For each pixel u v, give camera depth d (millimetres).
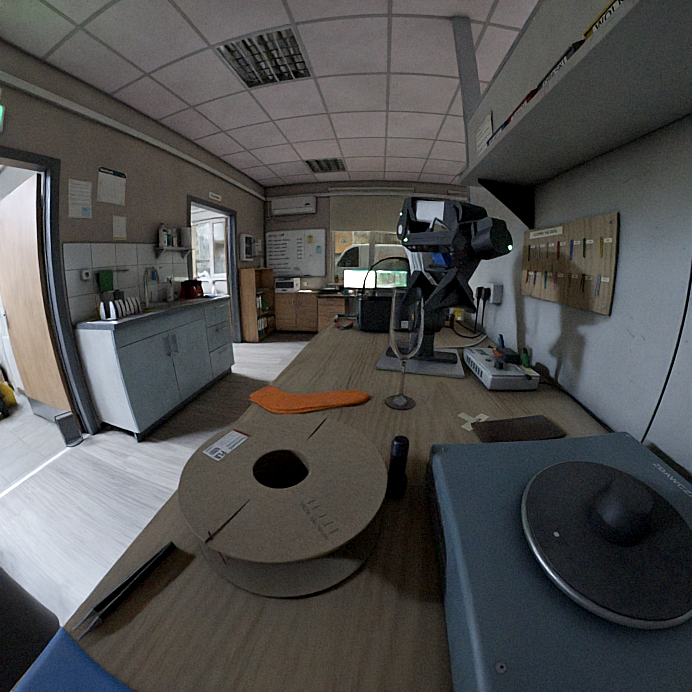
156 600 127
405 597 154
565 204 458
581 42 140
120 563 146
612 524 104
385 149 2891
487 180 603
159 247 2092
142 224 1914
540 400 466
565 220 469
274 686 86
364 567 185
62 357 1304
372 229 4415
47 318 1203
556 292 526
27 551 532
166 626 109
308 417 318
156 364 1694
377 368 656
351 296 4082
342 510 183
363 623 135
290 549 147
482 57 1069
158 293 2260
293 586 163
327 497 196
